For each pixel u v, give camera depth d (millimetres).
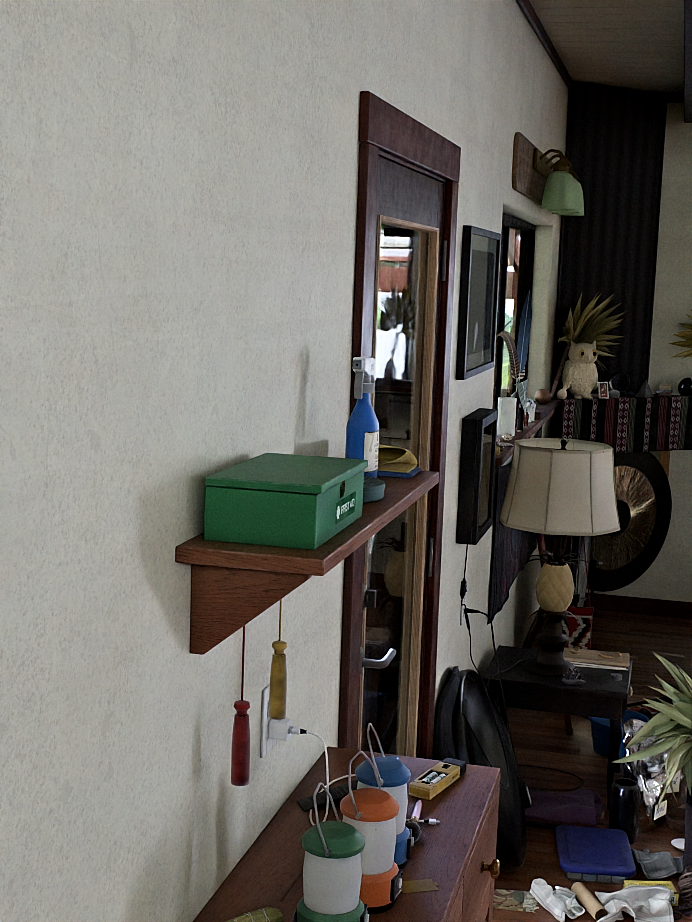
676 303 6801
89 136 1361
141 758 1617
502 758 4040
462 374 3701
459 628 4112
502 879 3879
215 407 1790
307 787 2332
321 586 2413
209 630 1744
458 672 3908
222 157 1750
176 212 1606
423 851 2090
